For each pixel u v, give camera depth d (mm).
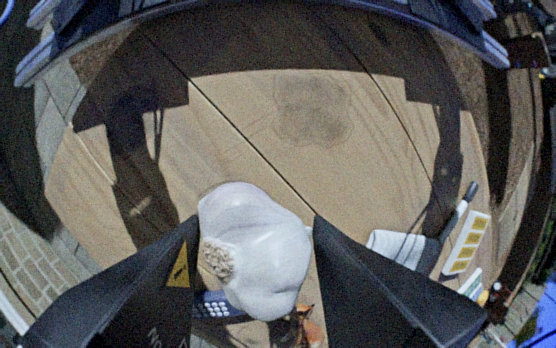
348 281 56
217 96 193
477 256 326
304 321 253
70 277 994
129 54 166
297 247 74
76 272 1050
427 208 256
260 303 65
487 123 1062
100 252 225
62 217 204
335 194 233
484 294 391
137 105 185
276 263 67
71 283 966
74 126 176
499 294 1804
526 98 1054
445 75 205
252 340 294
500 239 1515
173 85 185
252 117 203
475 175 256
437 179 245
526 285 3748
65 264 1030
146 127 192
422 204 252
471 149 241
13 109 609
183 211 221
